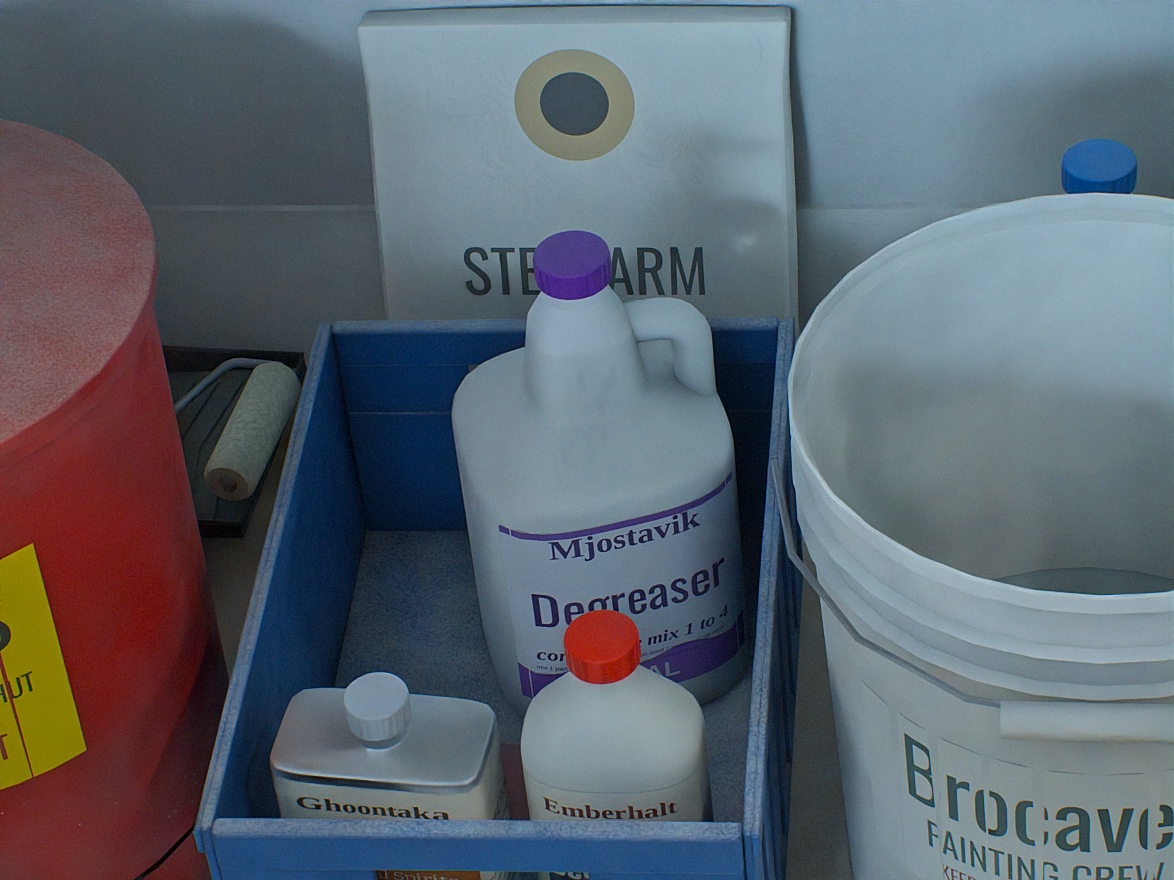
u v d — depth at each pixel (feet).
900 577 4.910
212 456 6.598
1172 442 5.710
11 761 5.482
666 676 6.022
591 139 6.520
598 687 5.239
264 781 5.651
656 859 5.198
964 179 6.683
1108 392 5.686
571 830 5.191
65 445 5.204
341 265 6.949
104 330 5.238
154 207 6.960
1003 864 5.220
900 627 4.993
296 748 5.410
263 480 6.716
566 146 6.534
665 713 5.297
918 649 4.966
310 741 5.417
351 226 6.910
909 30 6.458
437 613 6.383
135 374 5.355
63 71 6.758
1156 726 4.806
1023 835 5.149
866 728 5.281
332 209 6.900
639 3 6.486
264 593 5.681
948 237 5.454
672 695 5.336
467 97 6.515
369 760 5.369
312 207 6.911
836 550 5.031
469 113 6.530
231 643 6.541
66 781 5.578
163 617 5.620
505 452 5.792
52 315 5.248
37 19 6.678
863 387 5.473
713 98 6.448
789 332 6.106
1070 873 5.182
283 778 5.396
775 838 5.583
